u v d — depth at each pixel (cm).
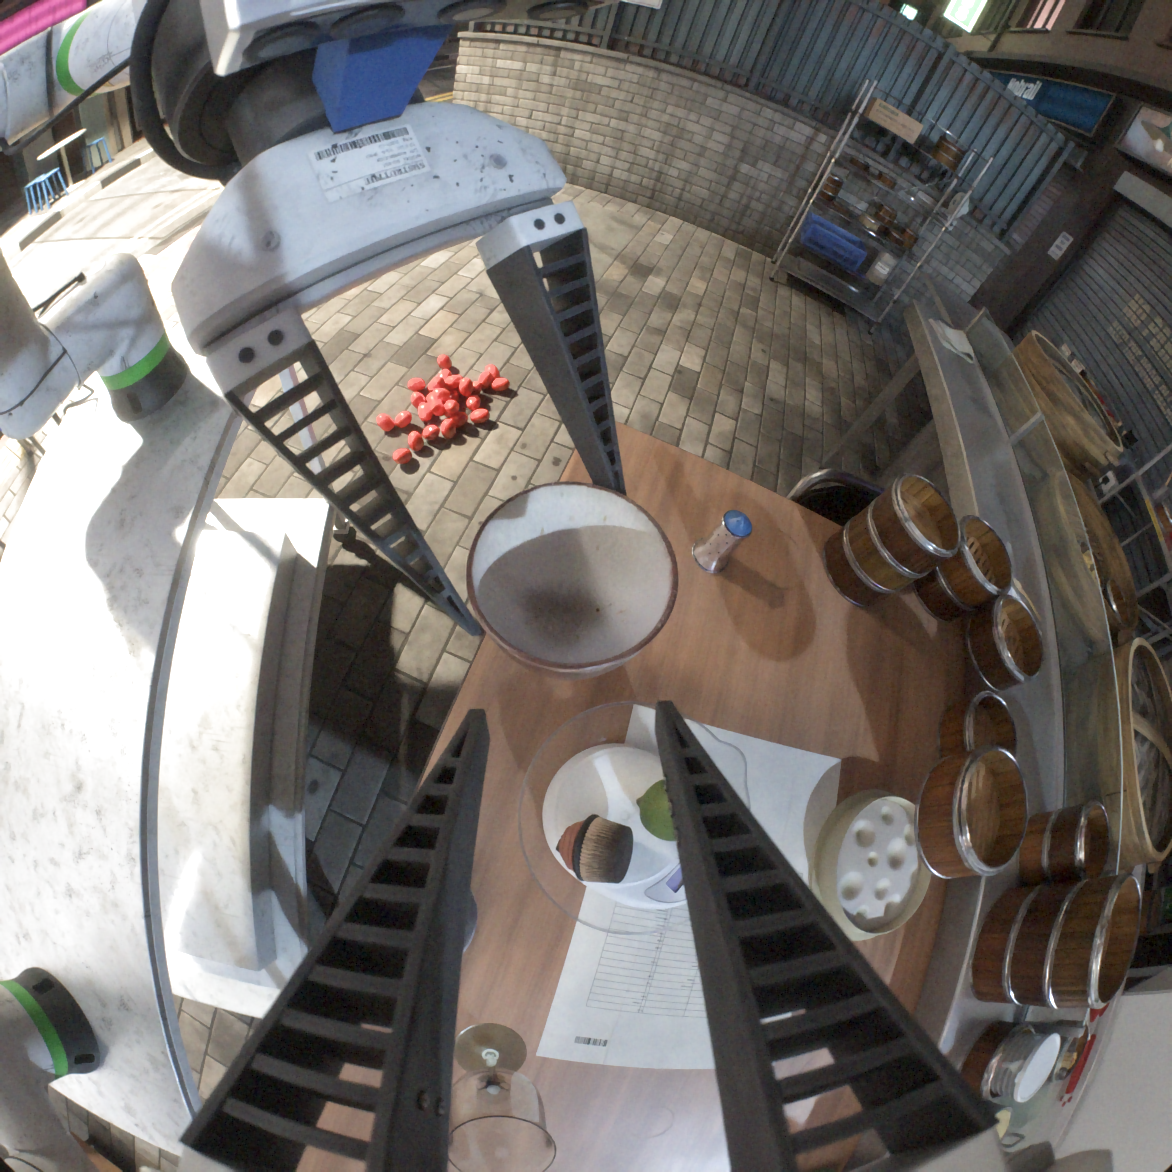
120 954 25.9
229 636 87.7
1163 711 53.8
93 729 36.2
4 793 27.0
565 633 21.7
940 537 59.8
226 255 8.6
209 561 93.1
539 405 175.6
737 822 8.5
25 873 24.1
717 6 148.1
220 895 65.1
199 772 74.4
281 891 76.6
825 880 48.0
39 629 37.7
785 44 157.9
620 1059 36.4
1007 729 52.5
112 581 43.9
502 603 20.7
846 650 64.6
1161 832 39.9
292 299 11.3
